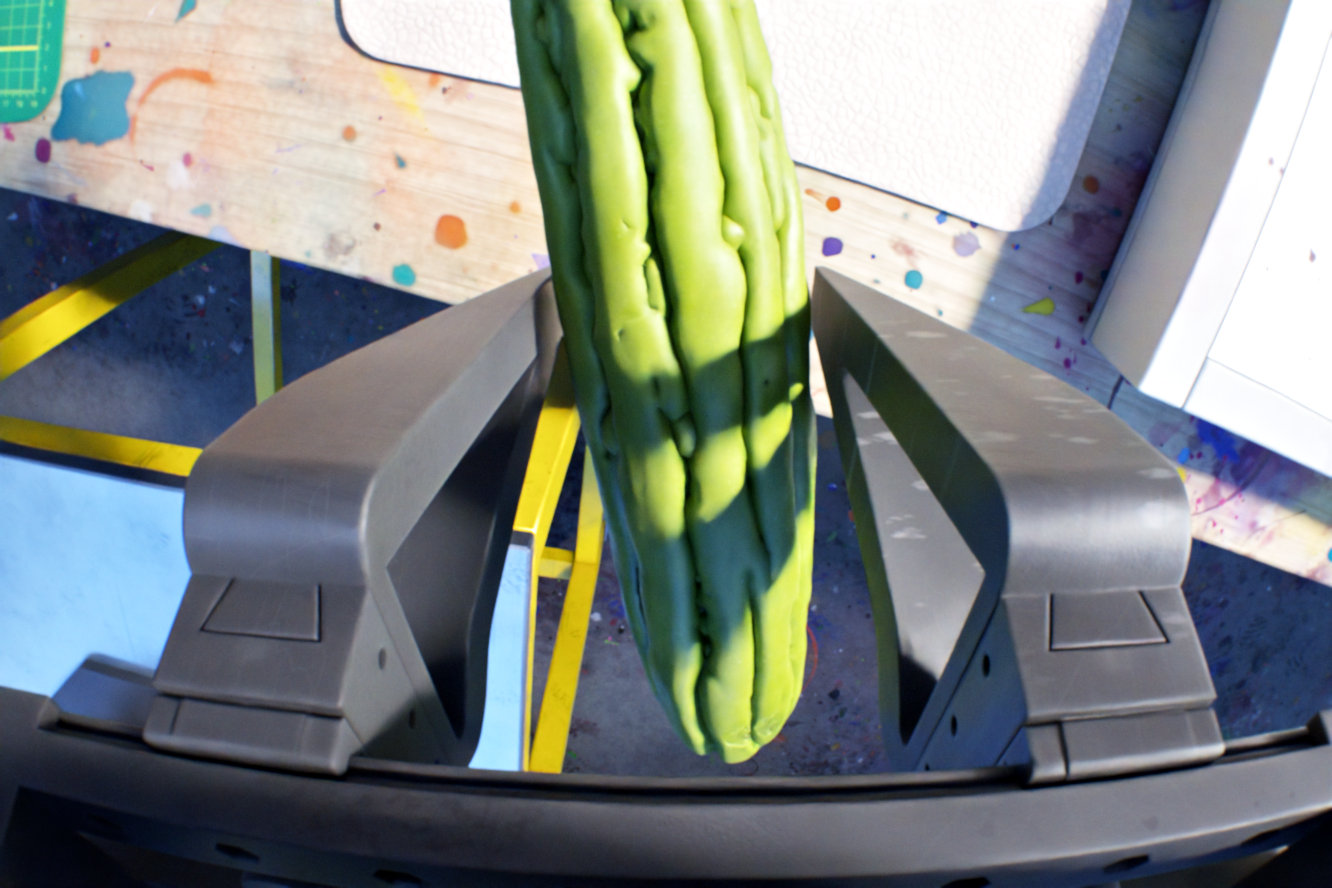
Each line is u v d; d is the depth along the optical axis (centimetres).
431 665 10.8
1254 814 6.0
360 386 9.2
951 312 34.2
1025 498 7.4
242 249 119.0
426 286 34.2
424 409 8.7
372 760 6.9
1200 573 140.3
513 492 12.4
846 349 12.5
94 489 39.1
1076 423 8.5
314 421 8.3
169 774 6.3
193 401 130.2
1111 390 35.4
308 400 8.8
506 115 31.2
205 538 7.4
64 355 126.8
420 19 29.1
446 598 10.9
